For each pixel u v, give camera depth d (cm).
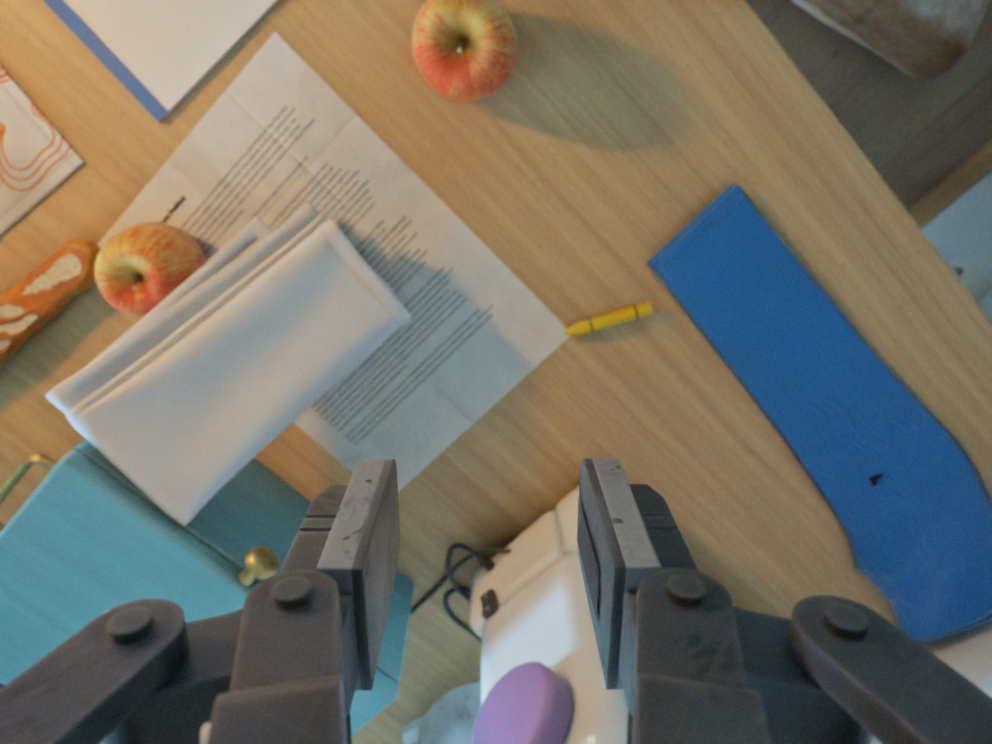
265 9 50.9
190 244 53.9
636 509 11.1
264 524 57.5
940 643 70.5
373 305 52.8
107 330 59.4
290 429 62.5
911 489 63.7
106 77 52.7
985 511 64.9
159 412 48.8
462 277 58.0
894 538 64.6
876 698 7.3
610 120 54.1
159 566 50.1
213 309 50.8
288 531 59.1
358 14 51.5
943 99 124.1
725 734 6.3
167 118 53.8
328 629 8.3
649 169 55.3
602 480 12.1
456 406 61.9
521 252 57.4
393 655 57.4
